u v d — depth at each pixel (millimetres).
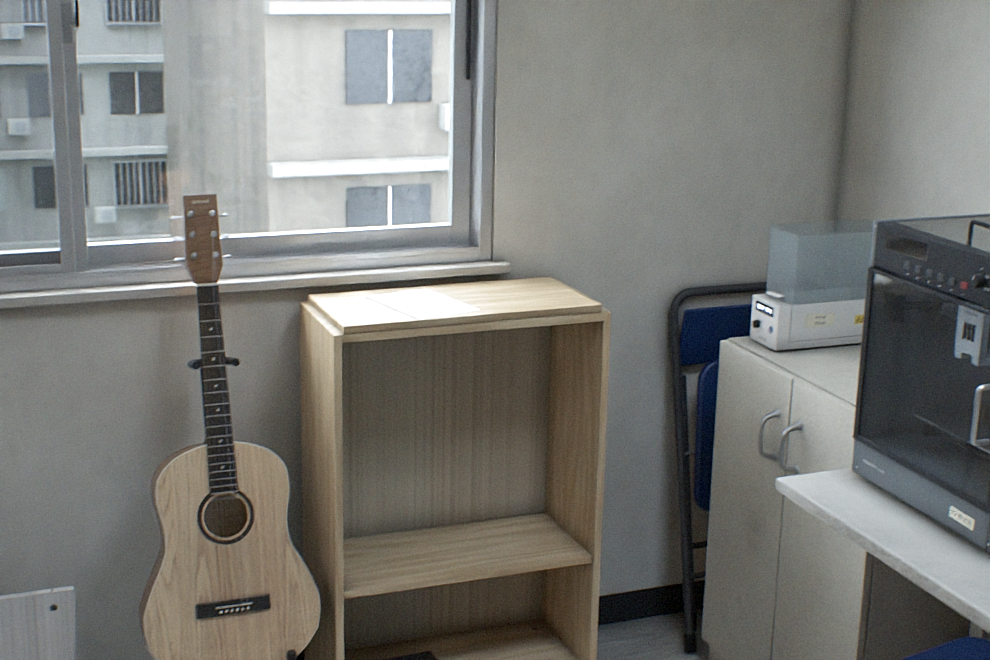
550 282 3296
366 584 3102
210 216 2992
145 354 3104
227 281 3103
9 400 3026
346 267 3223
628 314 3499
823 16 3482
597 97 3326
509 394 3391
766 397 3143
